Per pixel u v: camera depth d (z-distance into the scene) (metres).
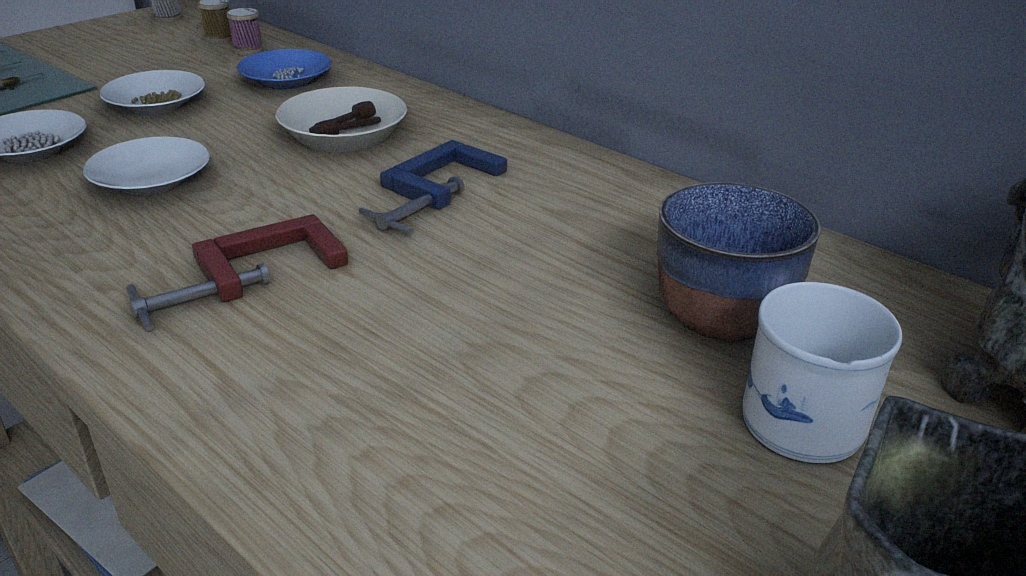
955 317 0.526
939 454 0.284
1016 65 0.498
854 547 0.245
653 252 0.584
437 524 0.384
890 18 0.535
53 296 0.528
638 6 0.656
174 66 0.874
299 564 0.365
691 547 0.376
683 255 0.466
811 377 0.392
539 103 0.766
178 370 0.471
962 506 0.290
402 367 0.476
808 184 0.618
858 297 0.427
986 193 0.538
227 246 0.559
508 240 0.594
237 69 0.823
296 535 0.377
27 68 0.853
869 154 0.579
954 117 0.533
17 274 0.548
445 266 0.565
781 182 0.633
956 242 0.563
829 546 0.301
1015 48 0.495
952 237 0.563
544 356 0.487
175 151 0.681
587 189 0.661
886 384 0.471
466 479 0.407
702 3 0.619
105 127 0.743
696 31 0.631
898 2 0.528
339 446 0.424
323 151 0.710
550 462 0.417
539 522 0.386
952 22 0.512
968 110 0.526
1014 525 0.288
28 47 0.915
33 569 1.167
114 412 0.442
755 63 0.609
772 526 0.386
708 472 0.413
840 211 0.610
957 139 0.537
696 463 0.418
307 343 0.493
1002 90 0.509
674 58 0.653
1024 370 0.413
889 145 0.567
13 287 0.535
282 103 0.740
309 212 0.623
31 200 0.630
